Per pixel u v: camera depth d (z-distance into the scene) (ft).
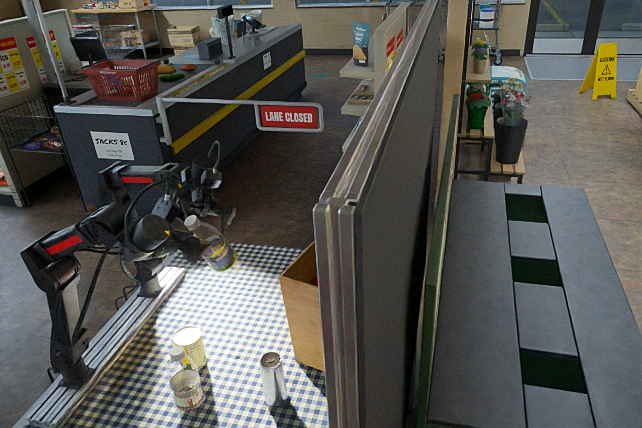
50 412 4.148
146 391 4.419
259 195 13.215
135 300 5.418
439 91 20.704
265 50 16.438
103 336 4.945
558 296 4.351
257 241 11.232
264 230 11.636
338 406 1.476
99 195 4.848
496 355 3.792
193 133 12.281
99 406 4.300
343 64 25.712
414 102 2.374
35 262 3.614
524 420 3.288
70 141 11.688
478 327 4.065
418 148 2.936
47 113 13.594
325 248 1.197
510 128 11.333
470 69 11.508
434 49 3.970
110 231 3.286
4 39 12.378
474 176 13.585
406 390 3.722
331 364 1.390
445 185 3.852
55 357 3.911
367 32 9.202
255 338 4.934
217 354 4.770
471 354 3.813
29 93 13.226
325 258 1.212
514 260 5.370
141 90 11.609
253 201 12.933
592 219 5.431
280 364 4.025
